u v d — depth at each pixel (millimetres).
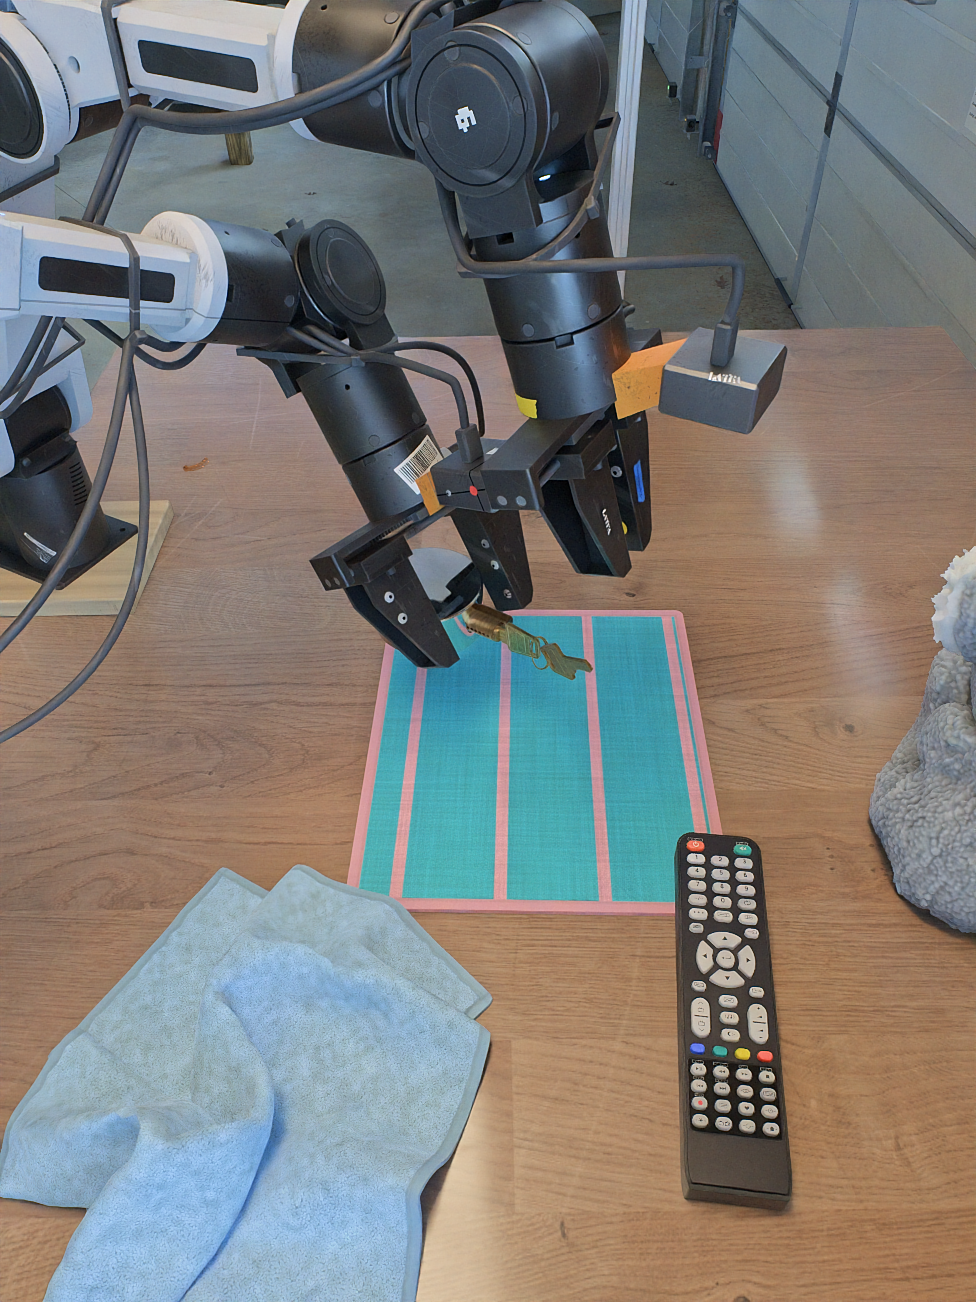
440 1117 459
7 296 361
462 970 514
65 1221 432
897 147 2014
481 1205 433
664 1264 415
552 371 414
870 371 1005
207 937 531
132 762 631
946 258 1798
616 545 472
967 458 878
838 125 2364
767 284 2916
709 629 714
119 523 794
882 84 2087
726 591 746
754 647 699
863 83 2197
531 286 393
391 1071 475
